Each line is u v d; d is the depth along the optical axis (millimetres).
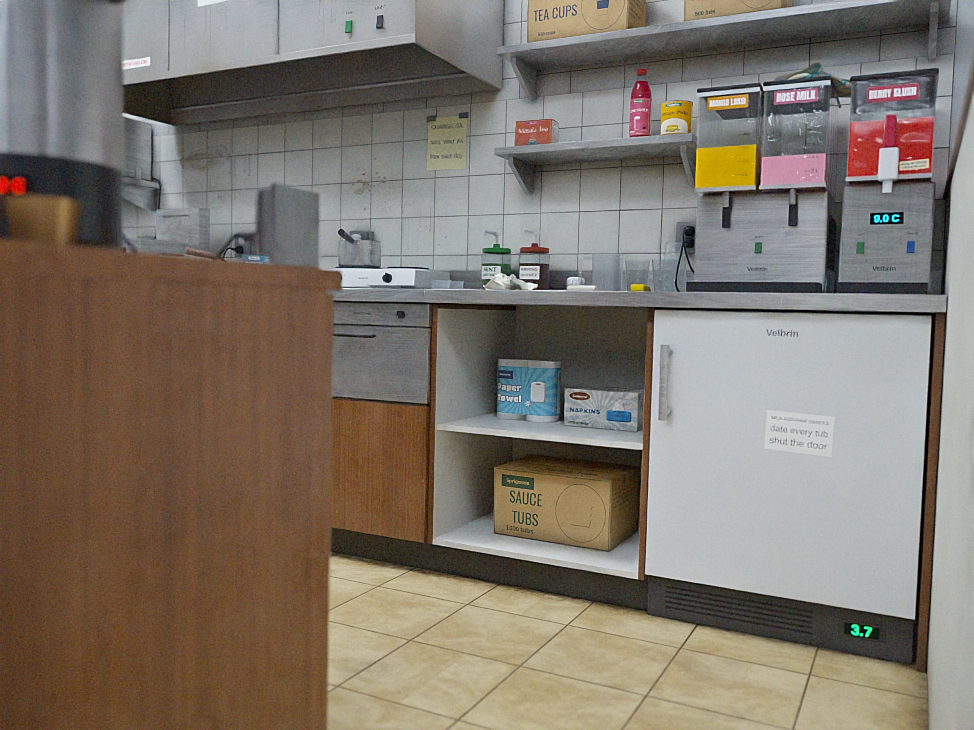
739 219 2408
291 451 1332
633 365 2929
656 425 2288
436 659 2021
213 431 1180
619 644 2140
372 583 2569
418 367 2630
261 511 1276
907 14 2415
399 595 2467
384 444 2701
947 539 1404
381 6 2640
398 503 2685
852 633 2114
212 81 3757
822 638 2148
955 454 1303
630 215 2925
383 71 3341
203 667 1185
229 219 3773
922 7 2358
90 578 1013
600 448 2997
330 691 1839
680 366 2251
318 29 2755
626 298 2282
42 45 1109
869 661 2072
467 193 3215
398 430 2674
